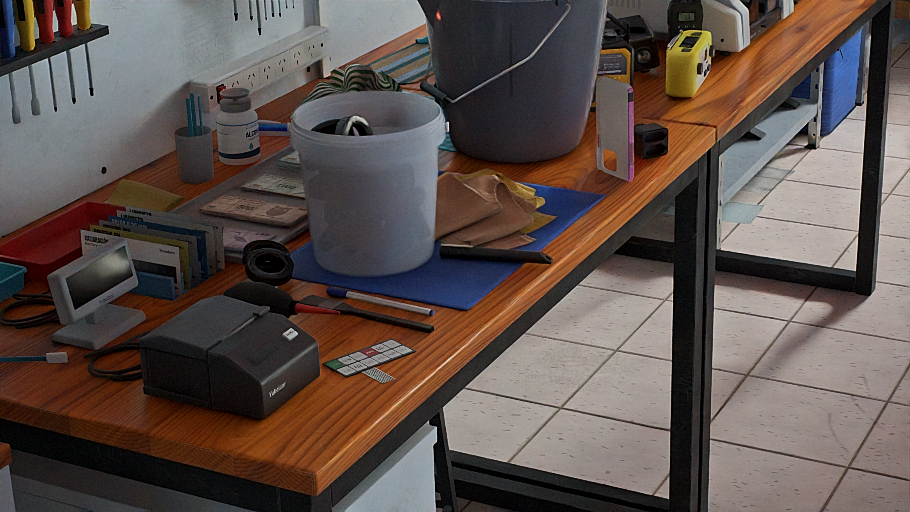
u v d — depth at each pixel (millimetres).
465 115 2577
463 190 2379
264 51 2864
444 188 2389
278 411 1876
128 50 2569
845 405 3507
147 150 2648
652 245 4224
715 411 3500
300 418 1859
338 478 1819
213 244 2214
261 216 2400
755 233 4393
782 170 4826
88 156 2523
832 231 4390
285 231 2370
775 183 4731
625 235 2483
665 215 4529
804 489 3202
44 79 2411
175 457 1833
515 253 2235
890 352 3729
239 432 1833
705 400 2955
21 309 2153
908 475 3239
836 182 4724
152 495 2023
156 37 2626
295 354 1889
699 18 3040
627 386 3615
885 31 3766
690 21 3042
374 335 2051
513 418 3497
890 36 3781
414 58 3159
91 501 2031
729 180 4355
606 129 2530
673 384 2898
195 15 2707
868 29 5285
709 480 3243
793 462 3297
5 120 2352
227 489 1822
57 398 1921
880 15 3758
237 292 2070
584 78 2567
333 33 3089
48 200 2457
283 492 1786
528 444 3394
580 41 2523
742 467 3285
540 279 2198
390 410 1877
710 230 2837
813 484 3218
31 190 2421
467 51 2515
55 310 2113
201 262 2208
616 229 2412
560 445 3386
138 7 2575
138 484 2048
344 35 3124
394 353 2000
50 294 2194
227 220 2415
